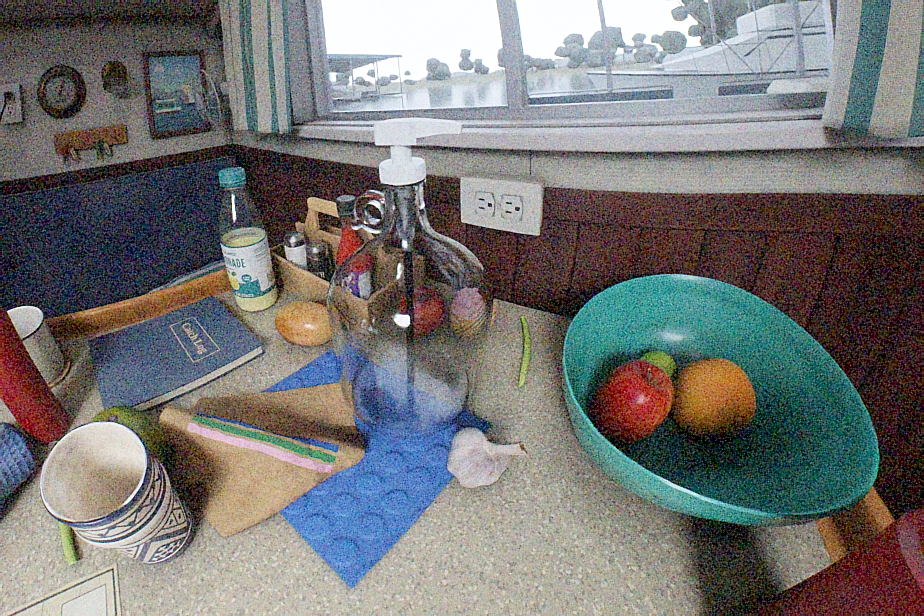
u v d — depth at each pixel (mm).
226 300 447
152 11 885
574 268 309
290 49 744
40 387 140
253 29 643
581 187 307
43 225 594
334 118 728
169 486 91
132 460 105
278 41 610
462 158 437
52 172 696
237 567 61
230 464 140
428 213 492
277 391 256
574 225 313
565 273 318
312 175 727
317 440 166
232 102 752
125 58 872
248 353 311
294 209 824
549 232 339
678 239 206
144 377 240
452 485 125
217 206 956
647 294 197
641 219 242
